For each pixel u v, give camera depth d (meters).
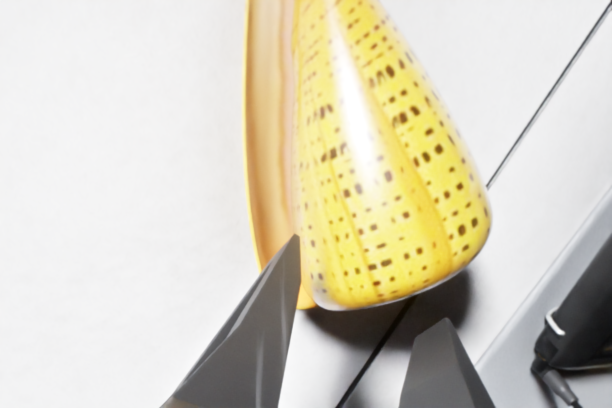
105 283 0.173
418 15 0.159
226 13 0.144
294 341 0.207
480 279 0.219
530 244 0.217
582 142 0.200
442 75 0.171
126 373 0.192
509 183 0.199
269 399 0.089
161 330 0.187
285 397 0.220
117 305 0.178
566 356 0.227
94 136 0.150
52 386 0.186
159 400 0.202
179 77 0.149
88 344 0.182
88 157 0.152
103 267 0.170
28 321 0.172
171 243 0.172
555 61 0.180
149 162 0.158
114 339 0.184
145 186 0.161
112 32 0.139
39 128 0.145
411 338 0.224
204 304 0.187
